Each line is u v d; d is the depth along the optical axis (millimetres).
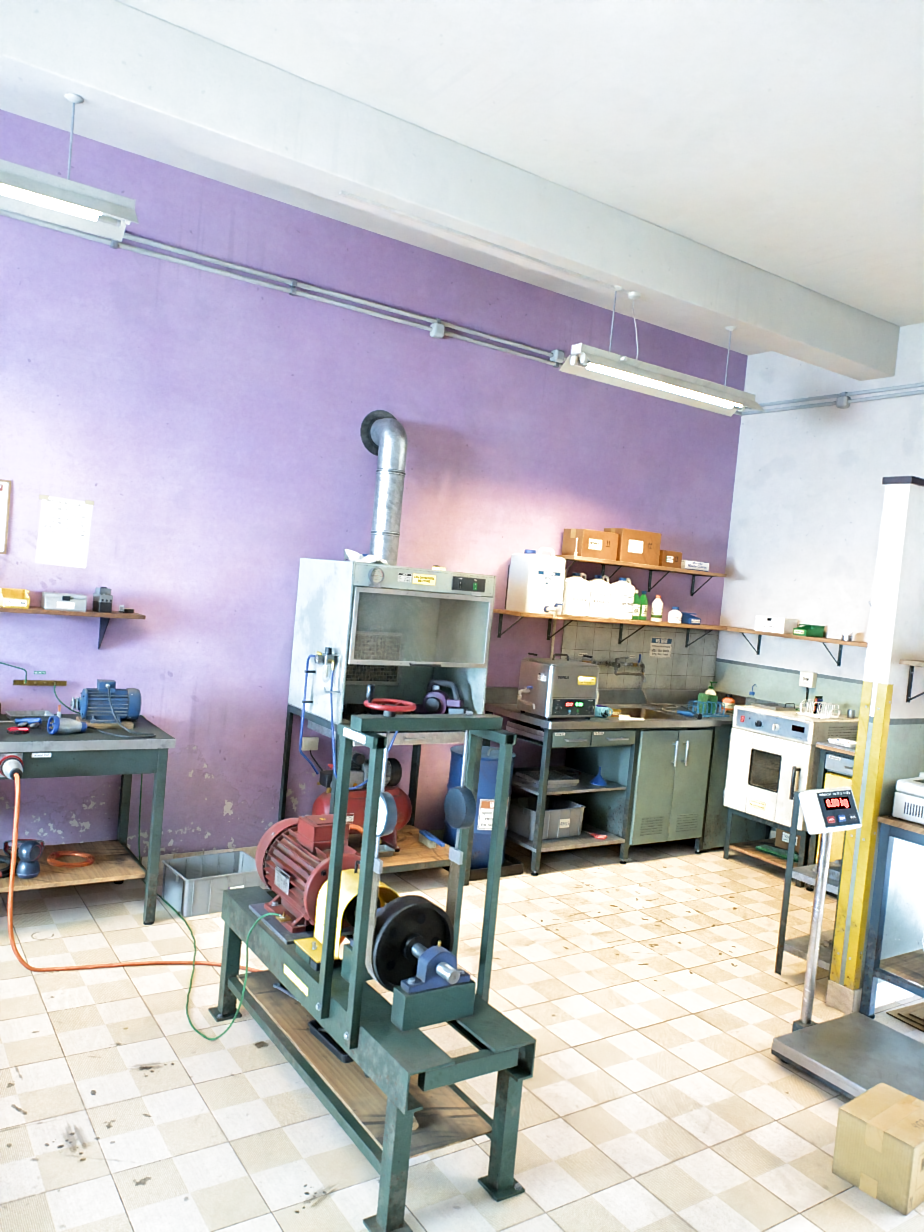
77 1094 2610
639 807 5346
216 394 4402
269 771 4725
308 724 4680
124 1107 2569
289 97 3315
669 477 6145
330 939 2438
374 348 4847
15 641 4007
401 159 3585
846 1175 2536
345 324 4743
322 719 4384
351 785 4551
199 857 4264
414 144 3610
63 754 3593
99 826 4275
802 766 5177
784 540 6134
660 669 6247
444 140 3683
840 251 4470
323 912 2711
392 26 2974
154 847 3824
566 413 5607
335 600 4335
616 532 5729
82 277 4029
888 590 3557
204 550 4436
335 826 2429
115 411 4154
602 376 4528
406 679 4996
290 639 4726
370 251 4785
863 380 5701
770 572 6213
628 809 5321
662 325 5946
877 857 3584
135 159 4107
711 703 5886
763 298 4823
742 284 4724
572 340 5583
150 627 4325
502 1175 2345
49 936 3640
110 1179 2271
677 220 4283
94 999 3167
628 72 3110
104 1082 2680
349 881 2714
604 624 5923
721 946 4197
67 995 3177
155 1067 2783
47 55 2873
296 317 4592
